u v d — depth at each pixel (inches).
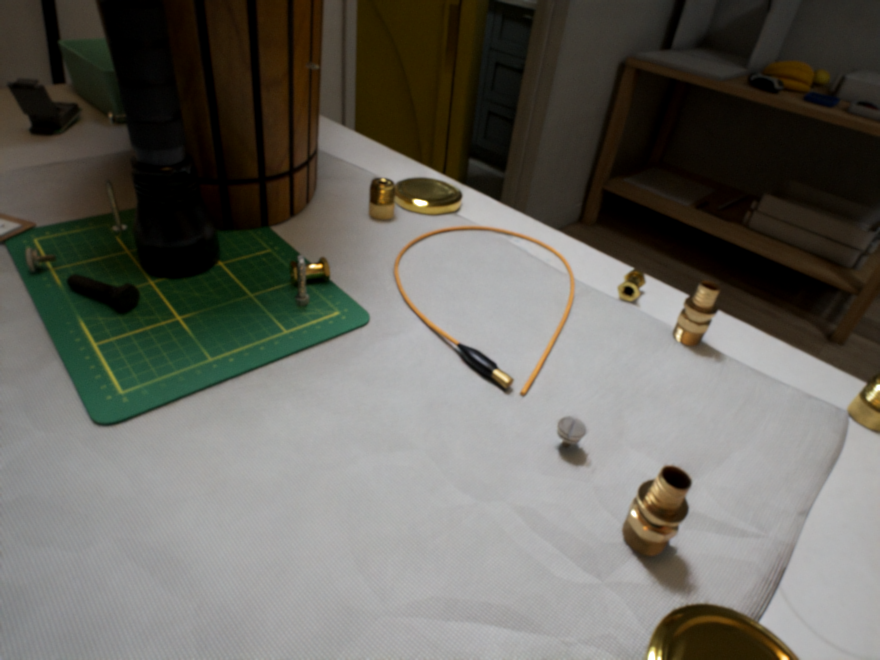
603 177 100.97
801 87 81.86
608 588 9.85
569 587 9.80
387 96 84.71
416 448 11.93
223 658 8.29
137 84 13.06
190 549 9.57
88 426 11.40
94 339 13.36
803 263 85.06
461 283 17.43
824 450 13.26
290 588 9.24
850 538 11.36
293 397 12.72
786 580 10.43
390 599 9.28
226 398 12.46
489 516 10.79
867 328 88.46
